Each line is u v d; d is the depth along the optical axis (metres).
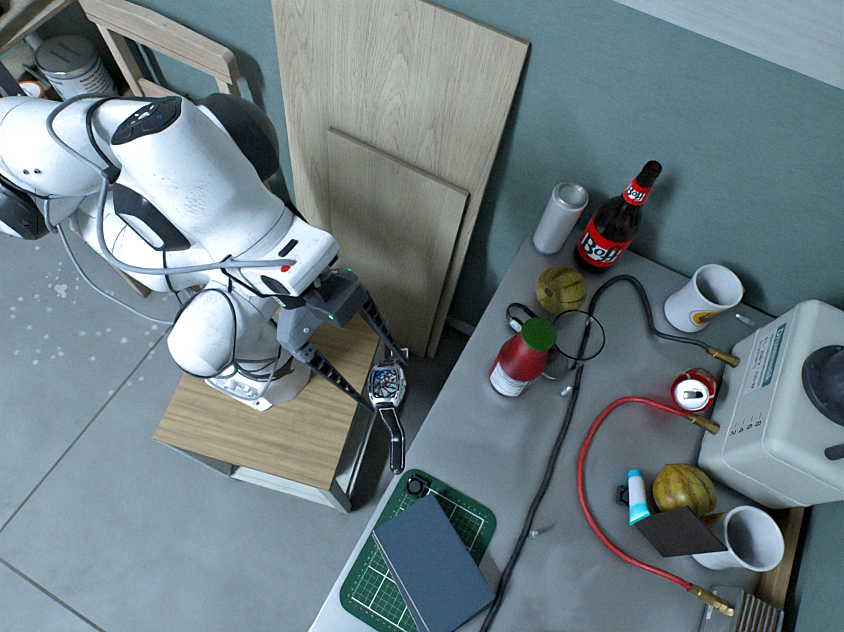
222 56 1.166
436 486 0.895
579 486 0.901
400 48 0.980
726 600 0.798
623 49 0.802
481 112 0.999
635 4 0.743
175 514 1.596
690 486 0.832
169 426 1.095
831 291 0.973
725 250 1.018
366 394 1.626
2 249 1.935
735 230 0.969
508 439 0.938
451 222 1.245
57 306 1.854
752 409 0.832
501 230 1.315
